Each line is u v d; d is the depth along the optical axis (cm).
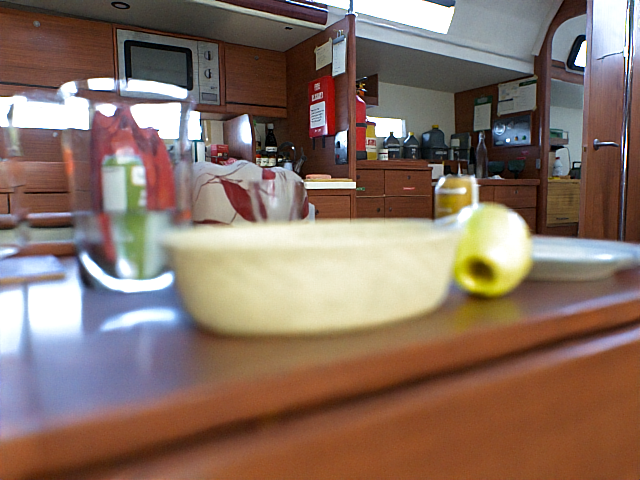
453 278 43.6
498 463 31.5
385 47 269.8
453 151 368.5
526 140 329.7
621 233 206.2
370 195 266.3
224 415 24.0
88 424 20.8
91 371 26.0
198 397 23.2
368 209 266.3
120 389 23.5
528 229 324.5
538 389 33.1
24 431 19.7
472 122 372.9
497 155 355.1
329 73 239.6
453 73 325.4
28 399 22.8
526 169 335.4
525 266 41.7
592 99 209.2
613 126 218.7
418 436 27.7
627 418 39.5
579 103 428.3
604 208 219.7
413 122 366.7
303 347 29.6
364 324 33.1
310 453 24.1
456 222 44.2
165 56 244.0
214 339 31.4
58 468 20.4
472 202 75.7
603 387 37.3
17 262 64.7
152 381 24.5
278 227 45.9
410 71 320.9
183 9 217.8
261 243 29.5
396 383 35.6
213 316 32.2
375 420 26.1
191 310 33.5
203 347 29.8
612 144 211.5
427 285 35.3
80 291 47.4
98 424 21.0
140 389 23.5
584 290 45.3
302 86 262.8
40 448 20.0
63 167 165.9
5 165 157.5
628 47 199.0
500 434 31.4
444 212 76.4
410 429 27.4
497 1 288.6
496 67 309.8
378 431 26.2
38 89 216.6
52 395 22.9
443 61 296.9
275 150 280.8
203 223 102.5
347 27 223.8
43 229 95.3
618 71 217.6
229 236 42.4
